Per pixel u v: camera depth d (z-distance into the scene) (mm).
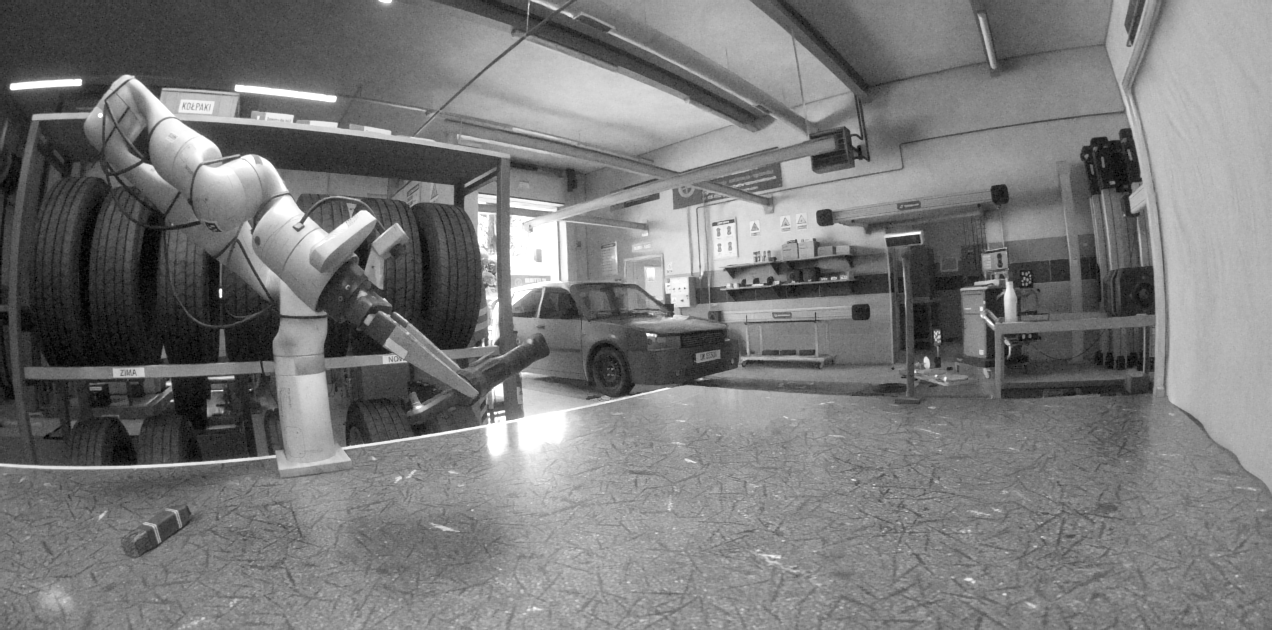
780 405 1072
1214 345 351
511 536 458
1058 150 4718
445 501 544
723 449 765
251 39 3616
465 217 1640
